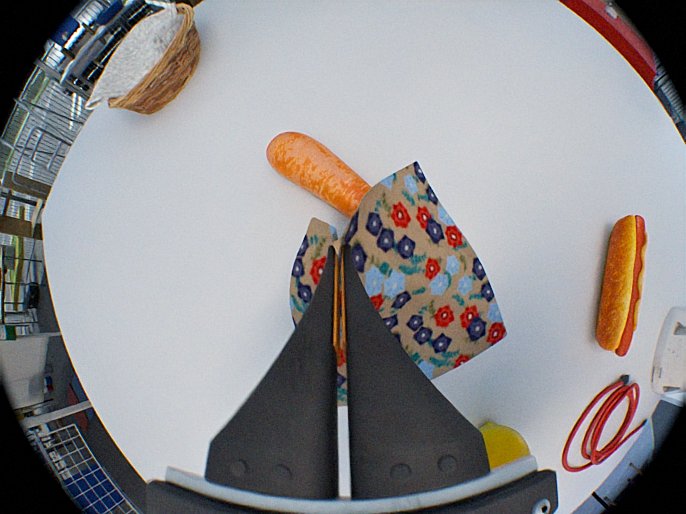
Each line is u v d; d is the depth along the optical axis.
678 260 0.140
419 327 0.187
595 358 0.161
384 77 0.217
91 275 0.241
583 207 0.180
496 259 0.188
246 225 0.214
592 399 0.154
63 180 0.292
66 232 0.266
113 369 0.221
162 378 0.210
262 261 0.209
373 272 0.149
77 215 0.262
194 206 0.224
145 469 0.201
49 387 1.277
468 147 0.200
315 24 0.239
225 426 0.052
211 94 0.241
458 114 0.204
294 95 0.225
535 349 0.174
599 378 0.156
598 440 0.131
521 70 0.202
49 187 1.249
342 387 0.190
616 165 0.176
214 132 0.232
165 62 0.187
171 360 0.210
